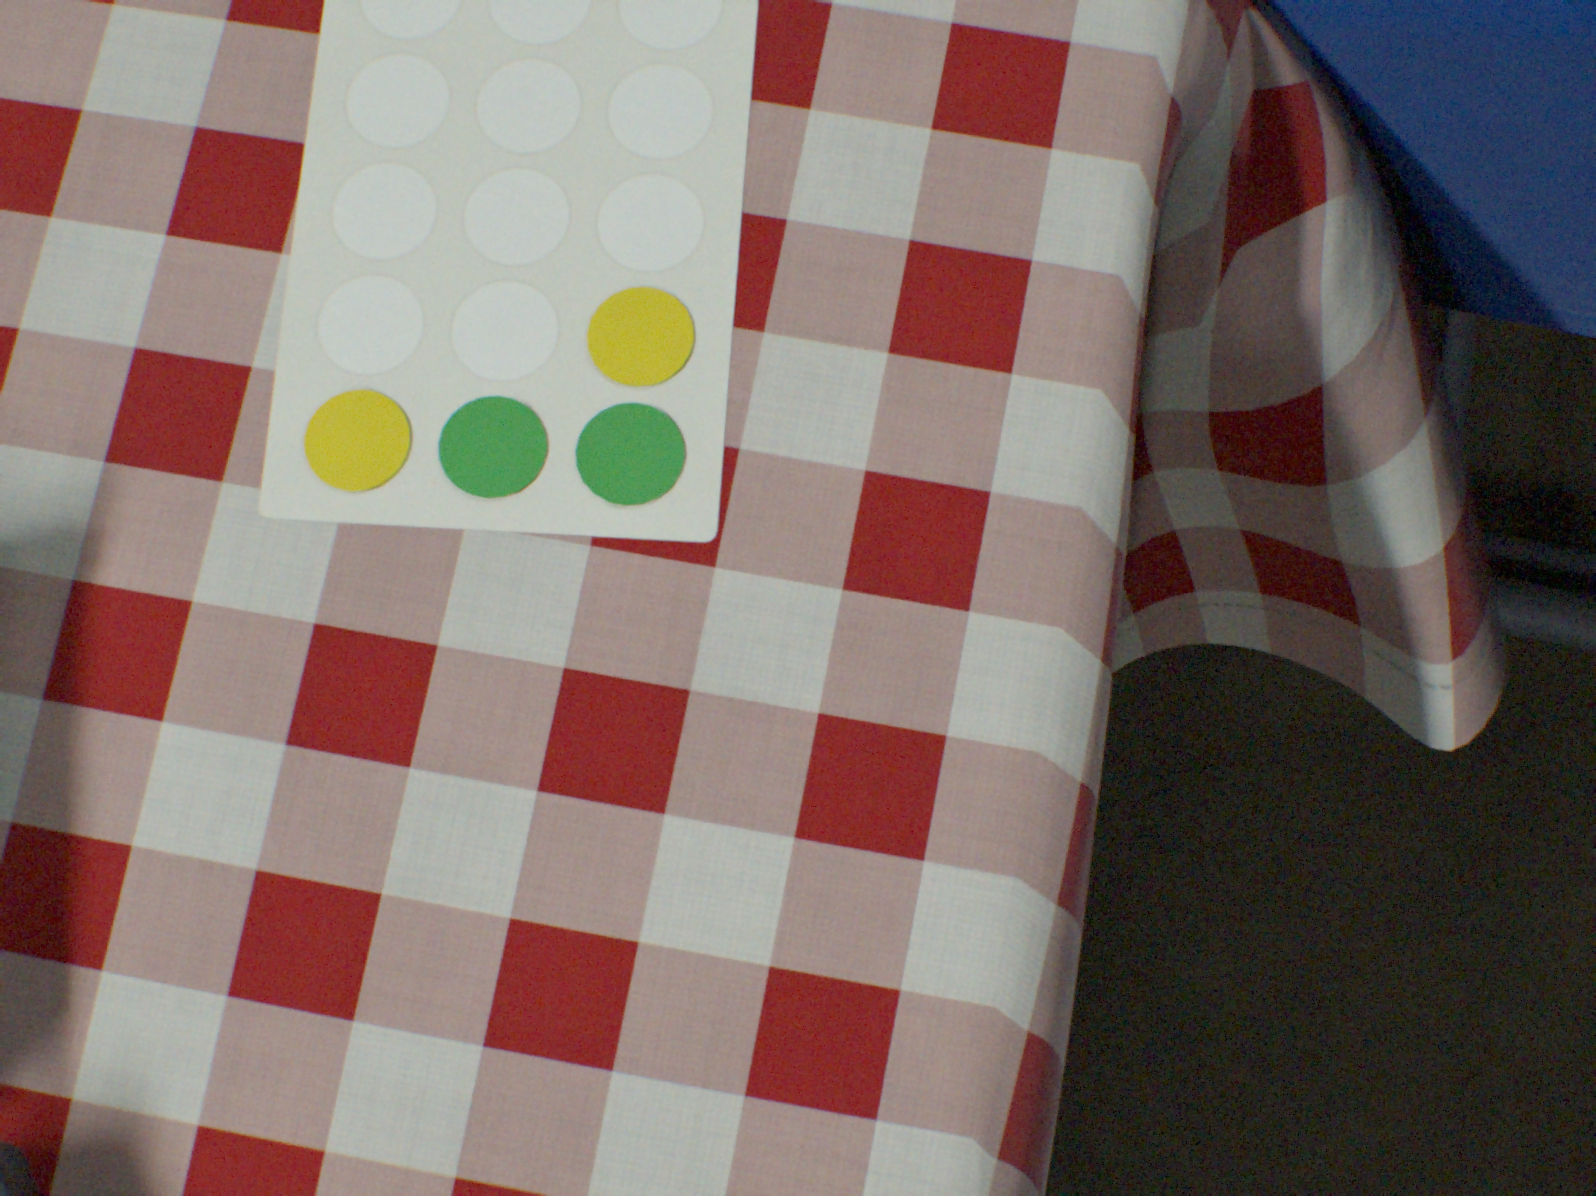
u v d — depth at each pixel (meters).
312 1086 0.517
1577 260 0.690
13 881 0.528
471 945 0.523
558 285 0.557
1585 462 1.329
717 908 0.525
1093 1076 1.257
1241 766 1.293
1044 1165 0.530
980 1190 0.513
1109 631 0.545
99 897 0.527
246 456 0.549
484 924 0.524
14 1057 0.519
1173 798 1.290
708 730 0.533
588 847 0.528
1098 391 0.550
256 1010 0.521
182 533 0.545
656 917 0.524
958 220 0.560
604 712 0.535
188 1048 0.519
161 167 0.566
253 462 0.549
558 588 0.541
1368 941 1.271
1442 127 0.640
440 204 0.562
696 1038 0.518
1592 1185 1.240
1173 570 0.689
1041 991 0.525
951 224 0.559
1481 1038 1.259
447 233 0.560
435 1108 0.516
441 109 0.568
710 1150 0.513
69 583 0.543
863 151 0.564
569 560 0.543
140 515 0.546
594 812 0.530
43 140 0.568
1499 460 1.329
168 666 0.538
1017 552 0.542
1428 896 1.276
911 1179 0.511
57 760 0.534
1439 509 0.656
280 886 0.527
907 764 0.531
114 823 0.531
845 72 0.568
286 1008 0.521
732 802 0.530
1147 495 0.666
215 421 0.551
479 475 0.546
